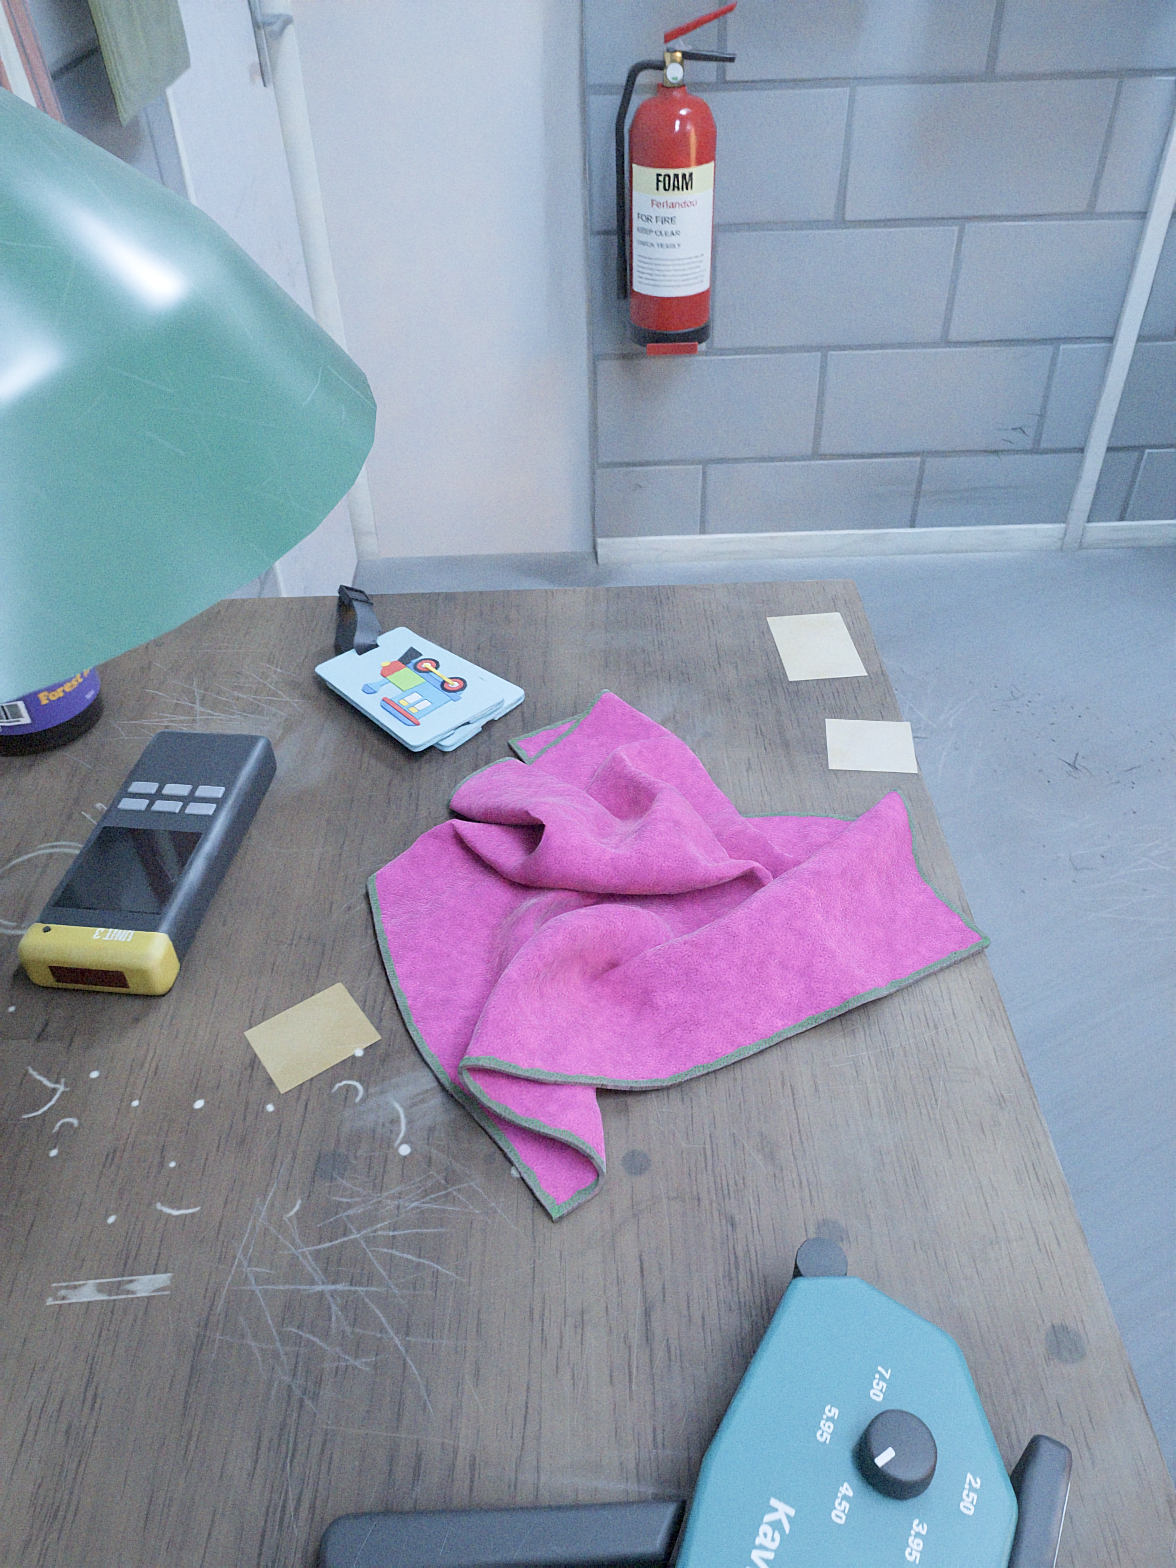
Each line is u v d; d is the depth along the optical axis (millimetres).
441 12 1945
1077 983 1668
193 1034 527
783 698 703
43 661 168
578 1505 354
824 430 2382
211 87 1649
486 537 2582
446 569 2564
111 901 551
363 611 735
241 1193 468
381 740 682
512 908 566
